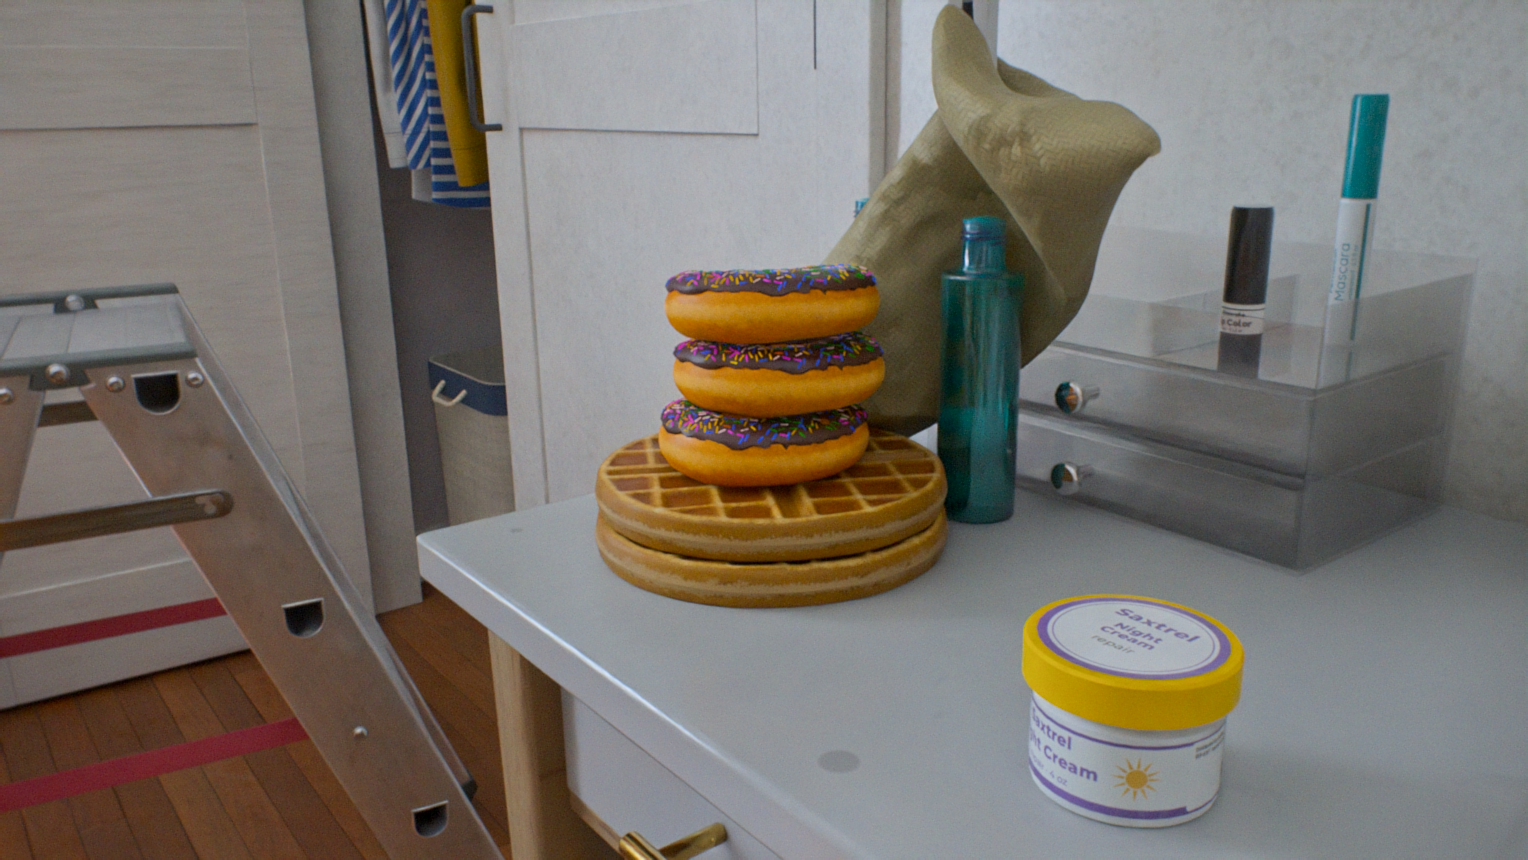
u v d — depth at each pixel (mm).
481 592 556
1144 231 776
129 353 963
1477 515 618
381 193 2265
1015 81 574
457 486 2314
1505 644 477
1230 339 577
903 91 926
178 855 1588
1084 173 484
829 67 962
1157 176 761
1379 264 660
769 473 547
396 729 1147
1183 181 747
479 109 1904
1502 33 592
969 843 356
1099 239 542
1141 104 761
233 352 2031
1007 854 351
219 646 2121
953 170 595
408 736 1154
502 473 2151
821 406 548
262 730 1119
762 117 1073
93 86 1829
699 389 555
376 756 1144
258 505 1038
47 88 1797
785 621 508
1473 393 633
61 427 1913
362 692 1122
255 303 2032
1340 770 391
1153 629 380
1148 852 351
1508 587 530
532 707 599
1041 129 489
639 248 1294
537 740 603
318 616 1107
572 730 597
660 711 437
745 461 545
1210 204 735
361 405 2211
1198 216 743
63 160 1834
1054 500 651
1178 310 767
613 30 1245
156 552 2034
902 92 927
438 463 2453
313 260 2063
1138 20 752
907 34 912
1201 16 718
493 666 631
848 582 522
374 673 1123
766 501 542
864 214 622
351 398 2196
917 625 502
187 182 1934
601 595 537
